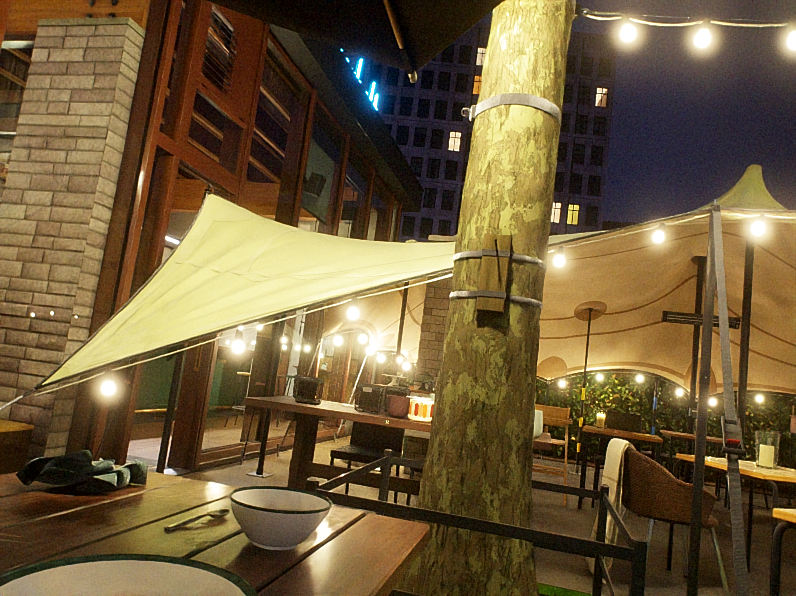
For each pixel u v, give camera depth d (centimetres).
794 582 401.1
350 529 104.7
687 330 838.0
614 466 356.1
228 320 291.4
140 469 116.3
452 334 253.7
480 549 232.2
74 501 100.8
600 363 883.6
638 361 868.7
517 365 242.9
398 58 171.1
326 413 366.4
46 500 99.4
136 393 427.4
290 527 86.1
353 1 153.8
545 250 256.7
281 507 98.5
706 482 872.5
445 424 246.2
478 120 267.8
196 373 516.8
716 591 357.4
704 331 323.2
